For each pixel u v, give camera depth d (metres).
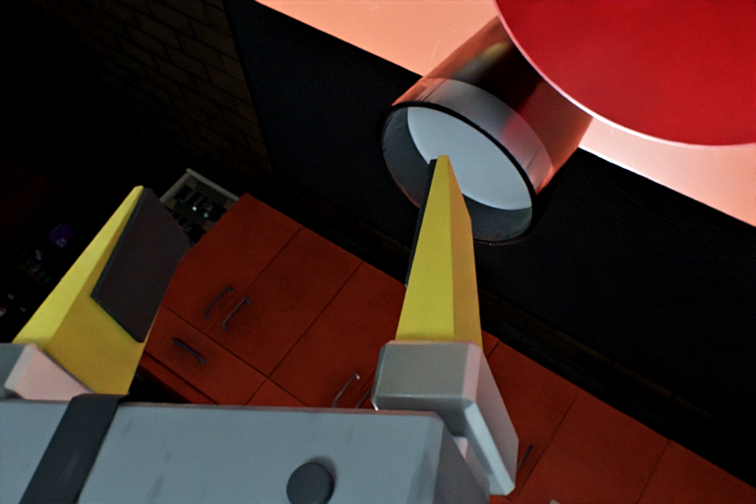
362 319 2.575
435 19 0.406
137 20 2.626
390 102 2.047
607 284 2.058
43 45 3.389
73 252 4.704
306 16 0.477
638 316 2.081
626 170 1.681
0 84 4.296
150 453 0.106
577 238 1.985
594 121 0.390
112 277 0.164
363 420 0.098
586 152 1.717
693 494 2.187
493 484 0.126
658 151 0.379
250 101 2.558
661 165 0.384
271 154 2.764
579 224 1.934
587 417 2.333
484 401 0.112
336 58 2.048
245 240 2.788
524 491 2.226
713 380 2.089
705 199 0.383
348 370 2.477
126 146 3.734
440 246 0.133
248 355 2.532
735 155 0.351
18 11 3.265
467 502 0.104
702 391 2.165
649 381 2.315
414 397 0.109
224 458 0.101
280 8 0.488
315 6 0.463
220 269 2.727
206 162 3.158
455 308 0.124
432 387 0.109
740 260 1.671
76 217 4.202
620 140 0.389
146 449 0.107
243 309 2.630
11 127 4.137
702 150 0.361
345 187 2.590
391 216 2.541
